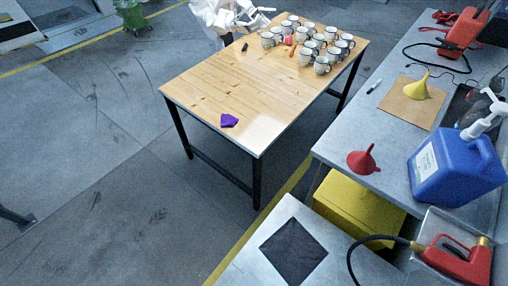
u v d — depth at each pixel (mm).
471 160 700
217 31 1377
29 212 1741
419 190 816
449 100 1172
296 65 1580
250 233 1651
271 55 1651
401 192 868
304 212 1232
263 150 1158
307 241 1142
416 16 3642
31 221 1696
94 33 3285
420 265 626
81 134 2188
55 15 3564
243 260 1092
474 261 615
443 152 732
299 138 2170
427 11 1760
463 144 736
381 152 978
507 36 1412
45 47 3056
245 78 1493
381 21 3547
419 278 914
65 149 2083
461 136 749
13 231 1661
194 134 2193
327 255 1106
